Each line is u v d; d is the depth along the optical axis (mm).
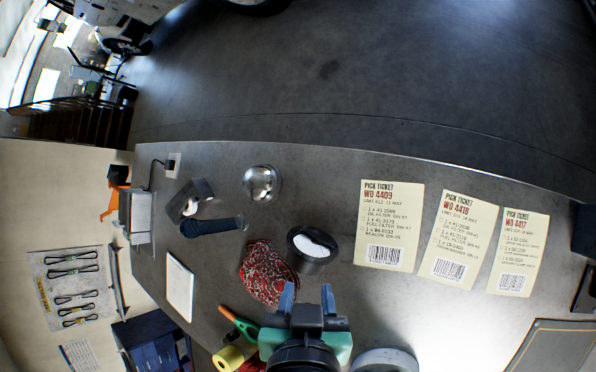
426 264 291
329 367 115
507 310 216
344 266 355
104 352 1384
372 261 332
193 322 578
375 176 330
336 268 362
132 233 604
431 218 290
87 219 1341
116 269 1666
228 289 486
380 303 325
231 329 492
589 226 115
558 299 158
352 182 348
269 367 118
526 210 210
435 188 286
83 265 1292
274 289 389
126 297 1773
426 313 288
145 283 751
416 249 300
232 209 470
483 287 244
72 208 1184
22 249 691
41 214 887
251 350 464
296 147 394
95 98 2292
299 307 161
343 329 156
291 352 122
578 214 146
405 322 303
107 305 1519
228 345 500
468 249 260
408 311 302
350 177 349
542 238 191
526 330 187
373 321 329
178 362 2041
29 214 770
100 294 1452
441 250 281
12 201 598
